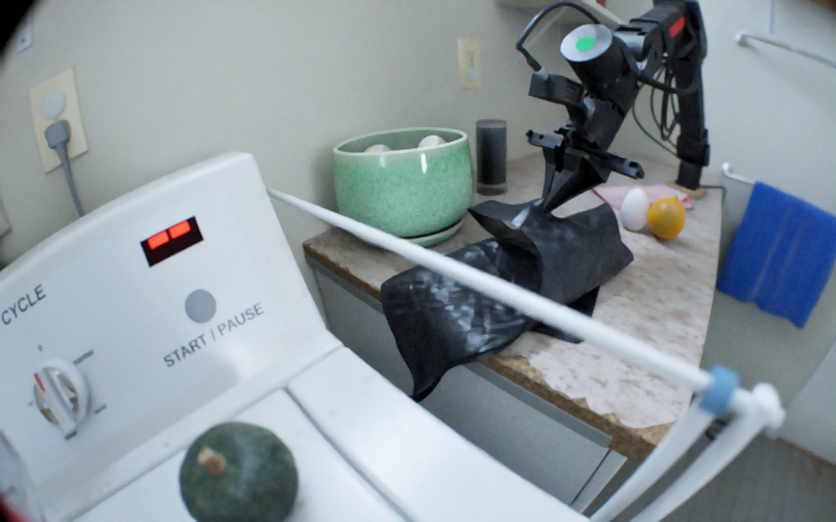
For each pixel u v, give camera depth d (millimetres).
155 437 189
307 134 462
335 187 449
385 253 474
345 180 415
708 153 568
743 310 875
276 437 162
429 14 512
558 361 292
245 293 246
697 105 479
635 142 943
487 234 505
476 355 312
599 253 350
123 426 172
